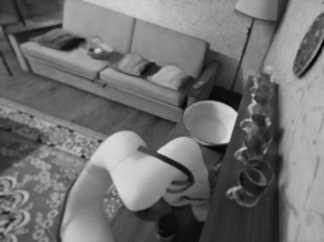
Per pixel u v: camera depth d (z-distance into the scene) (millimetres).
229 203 451
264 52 2438
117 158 352
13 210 1229
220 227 405
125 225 631
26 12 3286
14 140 1586
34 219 1219
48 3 3580
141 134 1956
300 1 1234
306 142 444
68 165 1533
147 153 358
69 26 2289
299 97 603
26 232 1162
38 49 1954
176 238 636
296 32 1014
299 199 386
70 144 1678
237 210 442
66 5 2242
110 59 2126
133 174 330
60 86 2216
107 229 406
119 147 365
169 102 1911
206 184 540
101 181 411
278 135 690
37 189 1352
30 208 1258
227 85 2826
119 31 2238
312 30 679
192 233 659
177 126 1038
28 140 1615
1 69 2201
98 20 2233
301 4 1157
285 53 1127
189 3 2319
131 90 1950
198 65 2215
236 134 642
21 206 1255
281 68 1089
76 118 1917
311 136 429
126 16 2196
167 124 2152
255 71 2607
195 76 2250
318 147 382
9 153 1497
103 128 1901
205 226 400
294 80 730
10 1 3060
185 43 2166
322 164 348
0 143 1540
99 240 378
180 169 349
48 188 1373
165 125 2133
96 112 2041
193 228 671
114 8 2568
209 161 909
